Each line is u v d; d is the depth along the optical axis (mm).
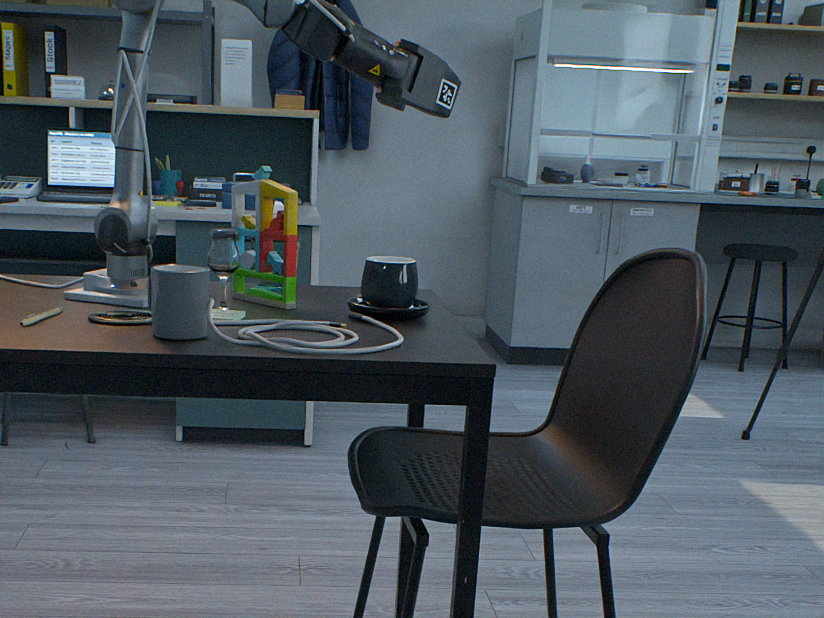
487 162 5597
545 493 1899
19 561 2743
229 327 1681
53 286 1941
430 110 1784
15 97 3774
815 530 3220
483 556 2912
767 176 5697
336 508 3215
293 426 3739
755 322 5921
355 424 4098
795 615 2643
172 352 1492
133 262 1847
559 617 2572
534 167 4944
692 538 3111
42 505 3129
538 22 4835
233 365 1492
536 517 1733
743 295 5874
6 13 5062
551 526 1666
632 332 1926
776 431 4275
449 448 2064
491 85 5489
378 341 1629
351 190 5600
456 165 5593
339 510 3200
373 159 5561
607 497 1794
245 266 1911
